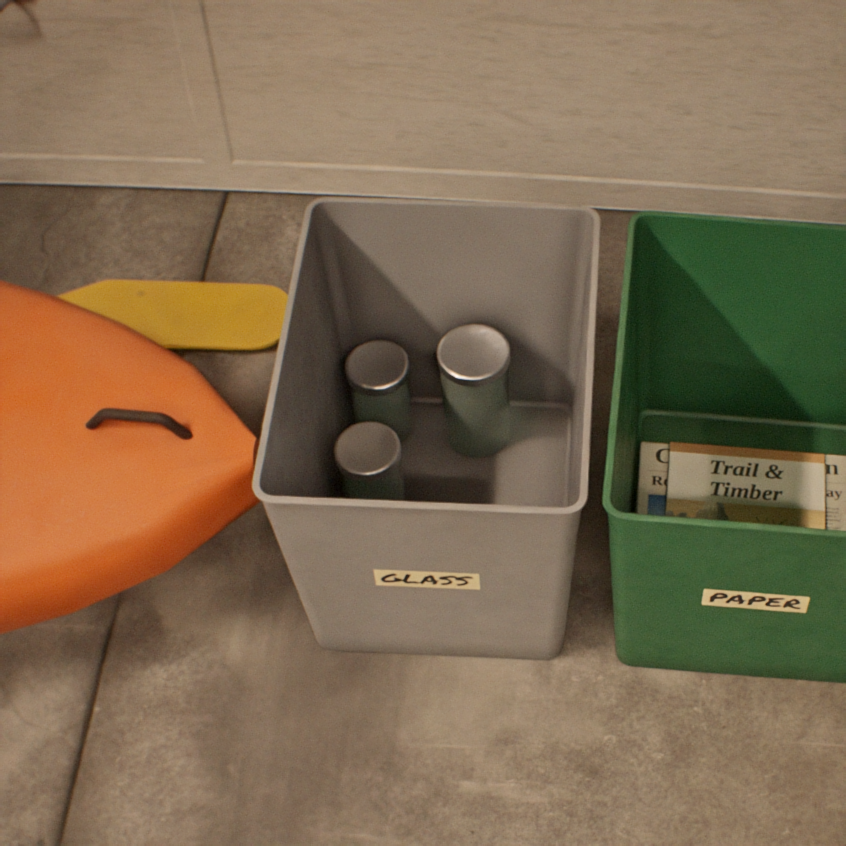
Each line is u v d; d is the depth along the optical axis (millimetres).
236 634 2046
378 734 1974
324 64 2244
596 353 2308
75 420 1871
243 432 1893
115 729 1969
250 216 2445
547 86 2257
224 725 1976
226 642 2039
